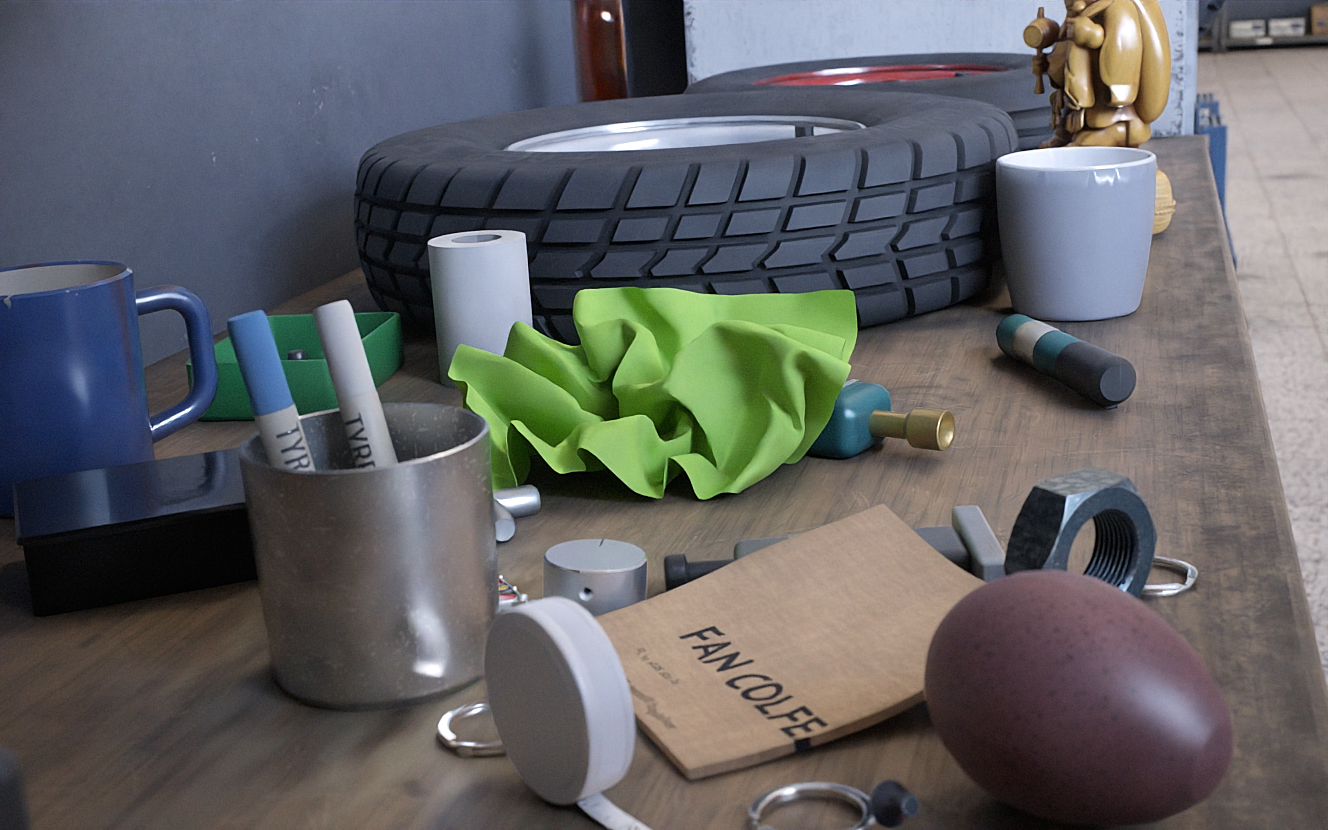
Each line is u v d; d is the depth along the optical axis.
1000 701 0.416
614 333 0.779
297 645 0.527
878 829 0.441
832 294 0.780
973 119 1.023
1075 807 0.415
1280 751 0.467
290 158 1.180
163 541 0.631
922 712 0.504
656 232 0.914
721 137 1.200
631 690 0.523
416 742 0.506
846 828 0.443
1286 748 0.469
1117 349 0.898
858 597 0.560
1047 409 0.799
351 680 0.523
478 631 0.538
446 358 0.906
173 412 0.785
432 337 1.029
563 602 0.459
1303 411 3.978
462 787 0.477
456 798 0.471
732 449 0.732
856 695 0.502
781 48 1.756
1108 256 0.943
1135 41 1.152
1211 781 0.408
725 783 0.470
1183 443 0.736
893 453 0.749
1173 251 1.137
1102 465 0.715
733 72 1.554
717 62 1.776
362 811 0.468
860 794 0.452
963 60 1.579
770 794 0.455
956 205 0.975
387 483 0.507
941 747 0.482
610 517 0.691
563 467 0.707
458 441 0.567
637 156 0.942
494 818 0.459
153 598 0.635
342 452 0.576
